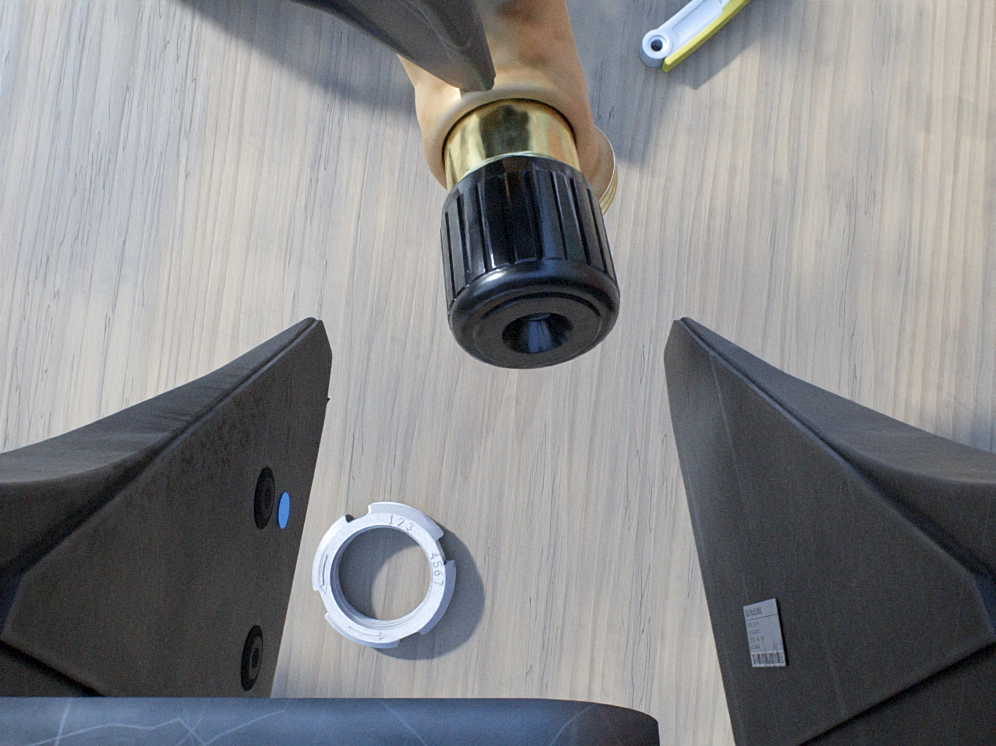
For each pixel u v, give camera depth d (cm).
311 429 13.6
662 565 35.6
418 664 35.6
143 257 37.0
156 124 37.3
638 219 36.5
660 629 35.5
